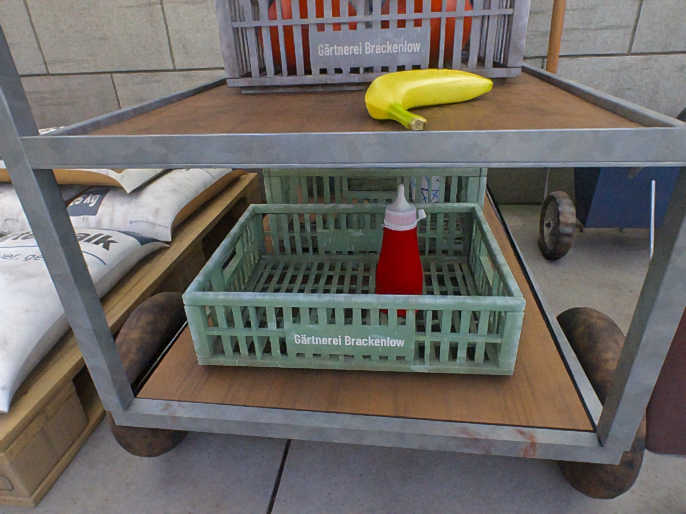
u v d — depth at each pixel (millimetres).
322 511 641
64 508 662
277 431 508
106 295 920
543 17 1352
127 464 725
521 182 1597
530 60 1411
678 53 1354
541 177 1579
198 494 673
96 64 1597
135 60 1572
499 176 1597
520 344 604
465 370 539
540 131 317
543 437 470
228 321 654
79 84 1640
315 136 340
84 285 455
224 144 352
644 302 384
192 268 1143
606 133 312
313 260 813
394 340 537
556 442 463
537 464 693
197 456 733
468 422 494
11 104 366
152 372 598
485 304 492
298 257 820
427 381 550
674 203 345
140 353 618
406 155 337
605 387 531
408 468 696
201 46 1521
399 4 640
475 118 411
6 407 625
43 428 675
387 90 399
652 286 372
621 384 420
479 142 326
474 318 660
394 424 493
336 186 812
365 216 769
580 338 591
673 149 311
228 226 1518
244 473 701
